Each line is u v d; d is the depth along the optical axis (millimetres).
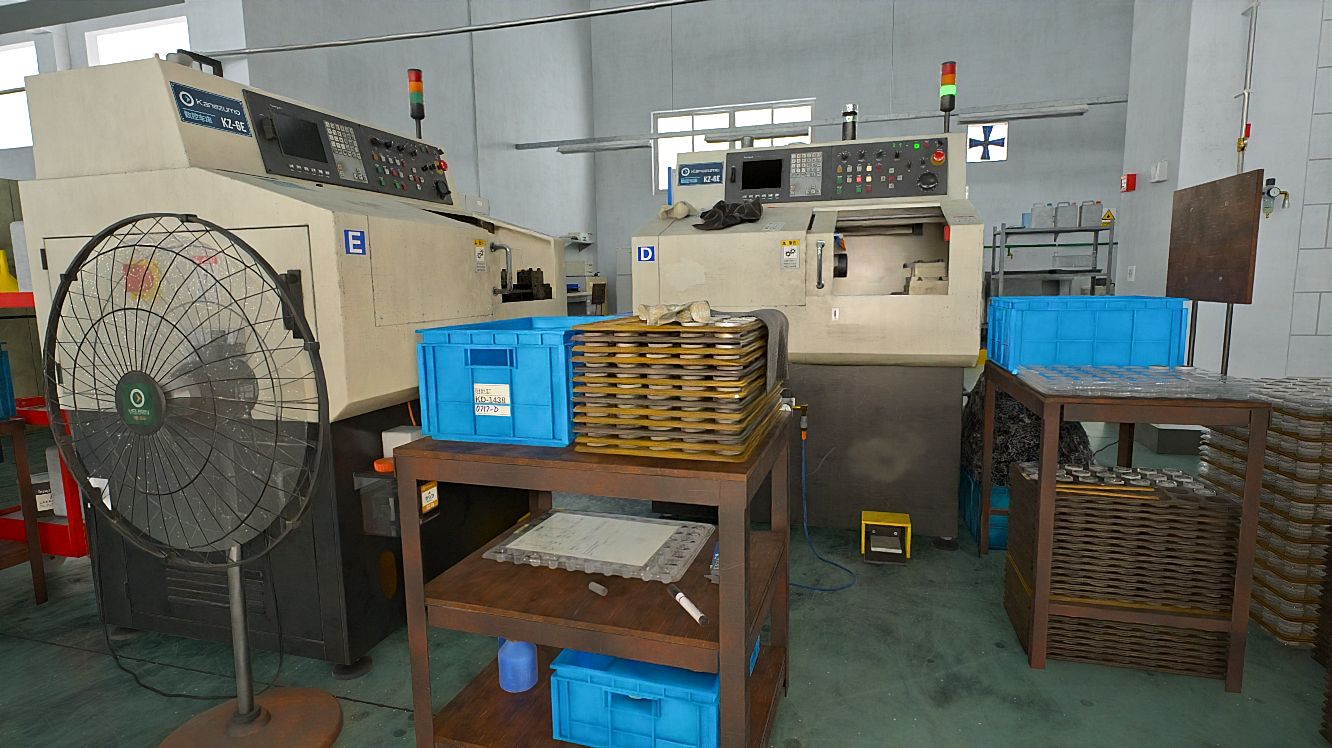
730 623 1015
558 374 1132
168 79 1505
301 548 1545
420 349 1197
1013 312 1806
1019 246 9635
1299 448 1602
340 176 1941
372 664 1622
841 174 2523
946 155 2427
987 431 2164
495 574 1285
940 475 2226
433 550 1846
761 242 2211
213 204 1450
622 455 1091
